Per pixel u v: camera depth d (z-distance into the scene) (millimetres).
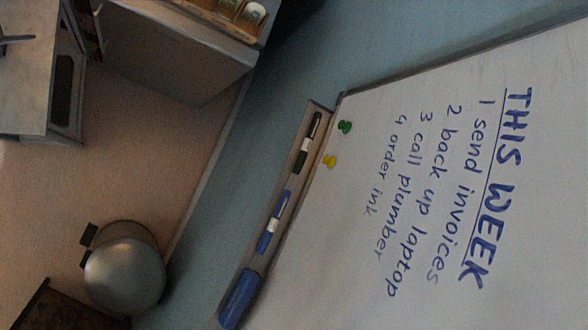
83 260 1241
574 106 192
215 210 1263
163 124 1704
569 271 154
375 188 464
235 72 967
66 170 1683
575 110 191
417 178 385
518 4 297
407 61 519
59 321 1267
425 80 437
